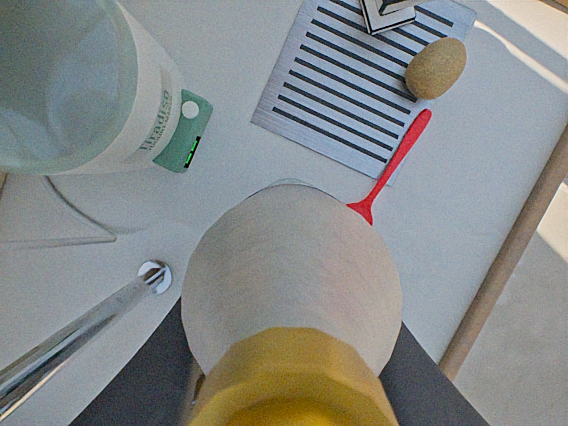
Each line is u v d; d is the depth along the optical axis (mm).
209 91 346
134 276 368
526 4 332
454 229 356
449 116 344
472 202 353
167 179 356
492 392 1319
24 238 366
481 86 341
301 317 58
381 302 78
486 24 335
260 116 346
